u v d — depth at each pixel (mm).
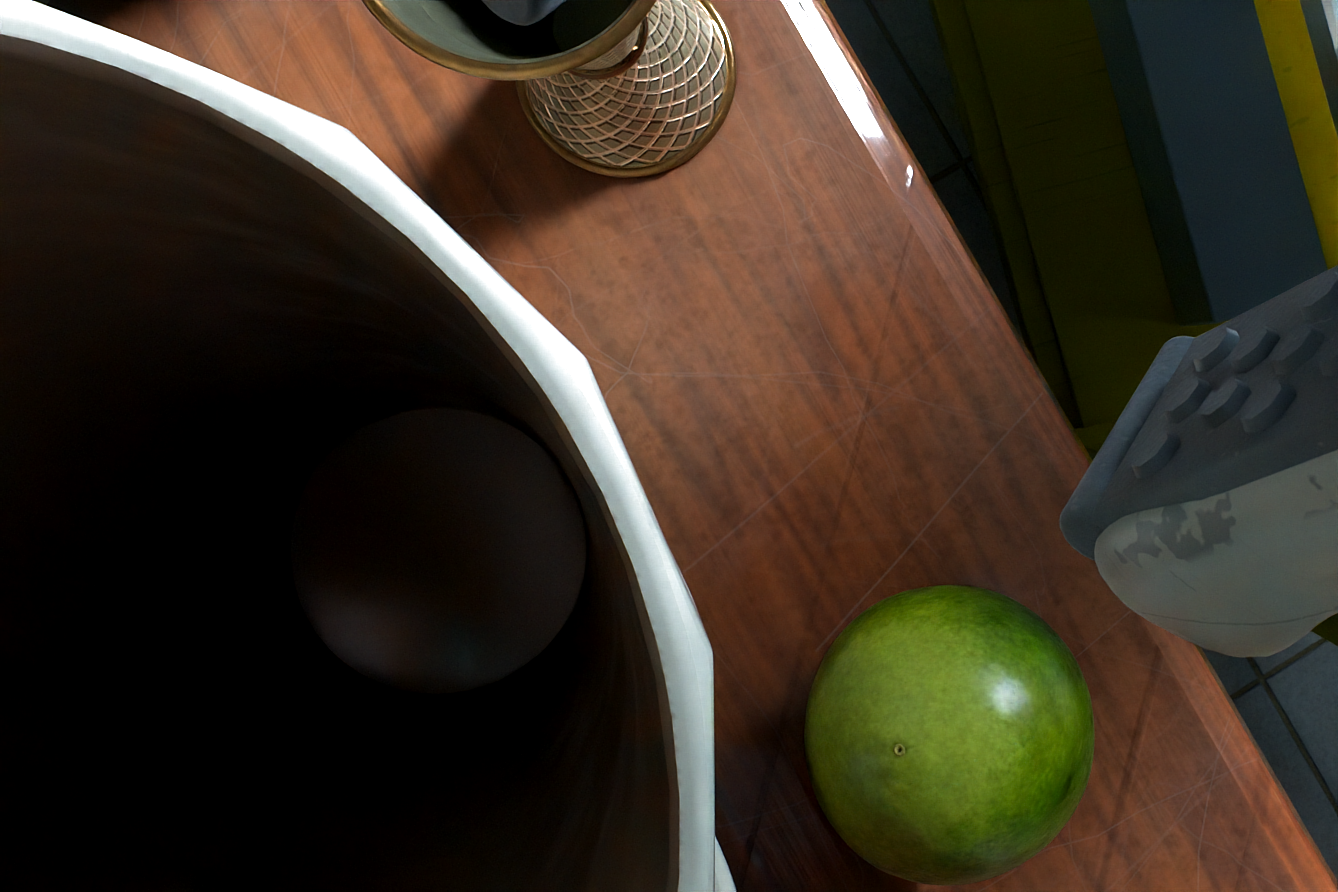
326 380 259
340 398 272
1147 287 1012
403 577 295
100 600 239
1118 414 1009
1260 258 917
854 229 316
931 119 1218
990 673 268
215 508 266
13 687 219
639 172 309
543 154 310
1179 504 74
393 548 295
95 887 211
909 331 317
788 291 315
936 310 318
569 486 298
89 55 117
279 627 284
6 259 174
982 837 265
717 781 312
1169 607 78
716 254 313
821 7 320
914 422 317
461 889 215
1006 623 278
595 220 310
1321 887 328
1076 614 320
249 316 215
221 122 119
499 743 263
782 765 313
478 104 308
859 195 317
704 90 303
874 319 317
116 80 119
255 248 177
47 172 152
